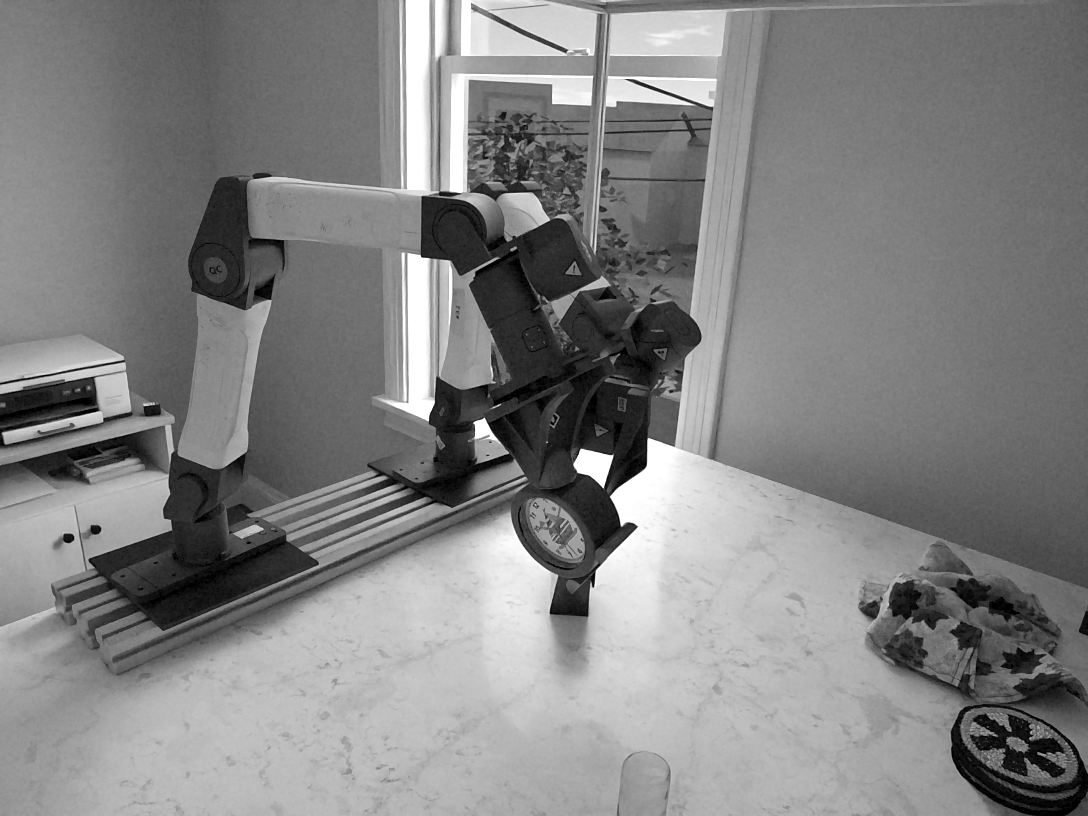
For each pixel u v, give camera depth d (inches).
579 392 31.90
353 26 80.81
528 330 30.23
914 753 31.57
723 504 51.52
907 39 48.14
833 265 54.48
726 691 34.56
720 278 59.61
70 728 30.39
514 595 40.62
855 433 56.25
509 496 50.36
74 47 89.71
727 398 62.43
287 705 32.32
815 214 54.46
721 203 58.31
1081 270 45.07
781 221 56.16
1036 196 45.68
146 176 99.49
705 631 38.58
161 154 100.11
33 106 88.31
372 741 30.75
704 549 45.99
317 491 46.72
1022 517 50.25
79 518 85.66
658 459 57.77
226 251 31.04
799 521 49.84
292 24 87.30
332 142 87.49
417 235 29.83
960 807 29.08
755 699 34.17
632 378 36.40
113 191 97.07
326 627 37.30
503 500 50.01
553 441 33.23
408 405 88.53
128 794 27.68
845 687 35.18
